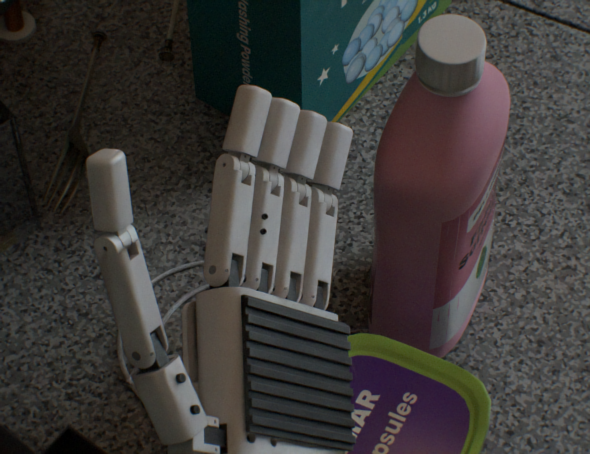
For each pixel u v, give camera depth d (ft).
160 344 2.155
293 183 2.430
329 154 2.485
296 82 3.792
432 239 3.276
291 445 2.289
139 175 3.991
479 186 3.233
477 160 3.190
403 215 3.240
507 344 3.706
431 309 3.489
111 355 3.707
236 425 2.221
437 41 3.064
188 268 3.837
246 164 2.348
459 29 3.080
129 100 4.124
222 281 2.297
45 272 3.836
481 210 3.350
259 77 3.876
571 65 4.167
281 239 2.414
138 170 4.000
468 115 3.143
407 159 3.167
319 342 2.383
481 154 3.199
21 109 4.114
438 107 3.134
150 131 4.067
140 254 2.121
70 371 3.685
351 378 2.420
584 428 3.580
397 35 4.102
